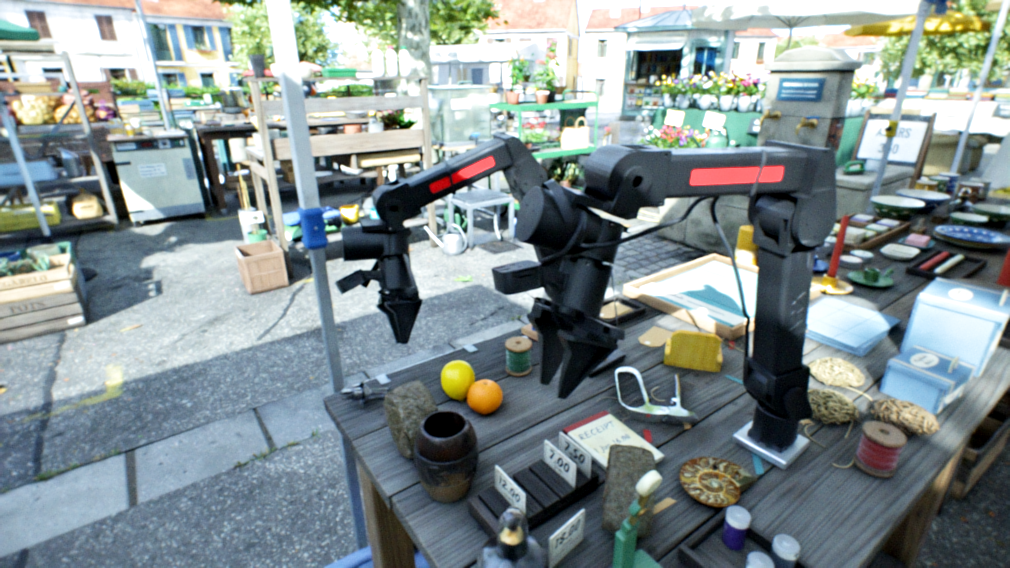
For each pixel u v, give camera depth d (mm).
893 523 659
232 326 2893
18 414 2154
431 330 2834
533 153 4677
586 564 607
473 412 880
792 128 3787
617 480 606
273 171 3283
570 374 554
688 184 554
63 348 2670
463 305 3135
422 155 3985
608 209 530
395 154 3823
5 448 1959
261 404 2211
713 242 3960
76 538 1577
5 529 1613
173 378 2403
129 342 2727
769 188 588
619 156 520
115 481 1801
